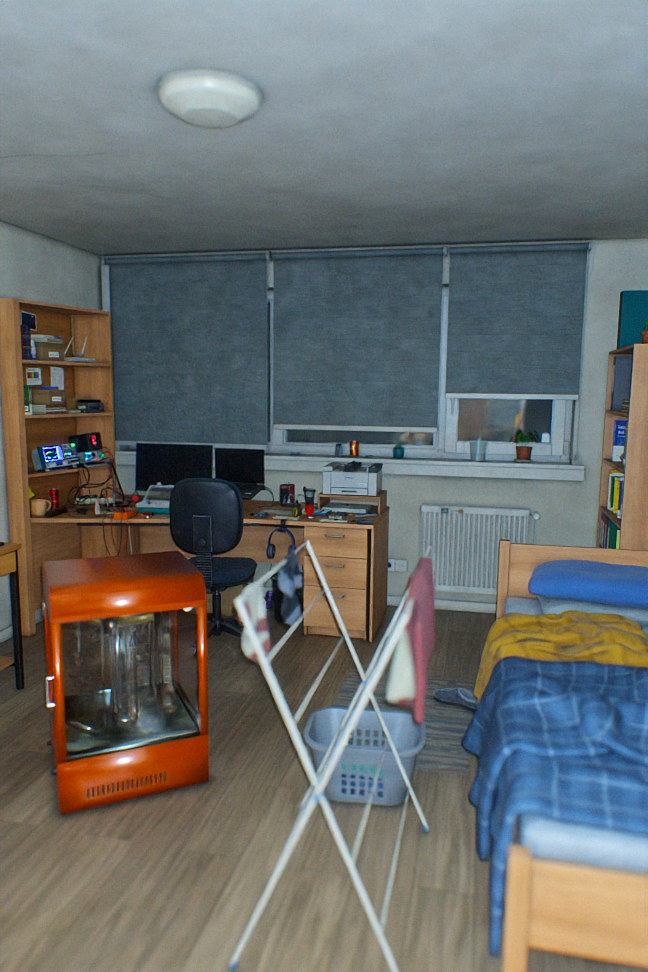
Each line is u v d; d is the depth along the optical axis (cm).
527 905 166.0
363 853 238.0
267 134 268.6
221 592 482.4
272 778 283.1
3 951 195.2
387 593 511.2
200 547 394.4
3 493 427.3
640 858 162.7
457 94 230.4
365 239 455.3
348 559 431.7
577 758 192.9
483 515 478.4
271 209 381.3
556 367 461.6
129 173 319.5
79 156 296.6
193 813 259.3
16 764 291.6
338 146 281.0
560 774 184.0
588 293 454.8
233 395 512.0
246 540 511.5
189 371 516.9
